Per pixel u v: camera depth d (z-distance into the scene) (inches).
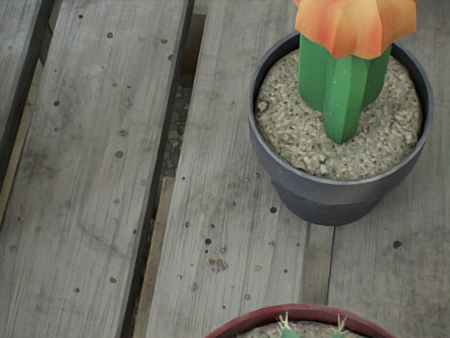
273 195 16.51
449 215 16.21
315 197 14.12
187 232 16.25
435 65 17.62
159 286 15.81
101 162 16.94
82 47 18.11
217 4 18.46
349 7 11.08
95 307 15.69
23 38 18.26
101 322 15.56
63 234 16.32
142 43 18.10
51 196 16.67
